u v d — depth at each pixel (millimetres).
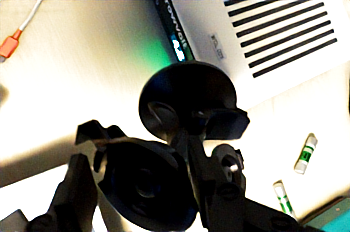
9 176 282
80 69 312
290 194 395
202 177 123
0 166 280
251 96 323
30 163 289
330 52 368
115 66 325
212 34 311
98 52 320
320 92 426
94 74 317
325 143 422
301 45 352
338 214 381
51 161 296
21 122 289
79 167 143
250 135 380
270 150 389
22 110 290
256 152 381
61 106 303
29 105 293
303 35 355
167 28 333
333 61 369
